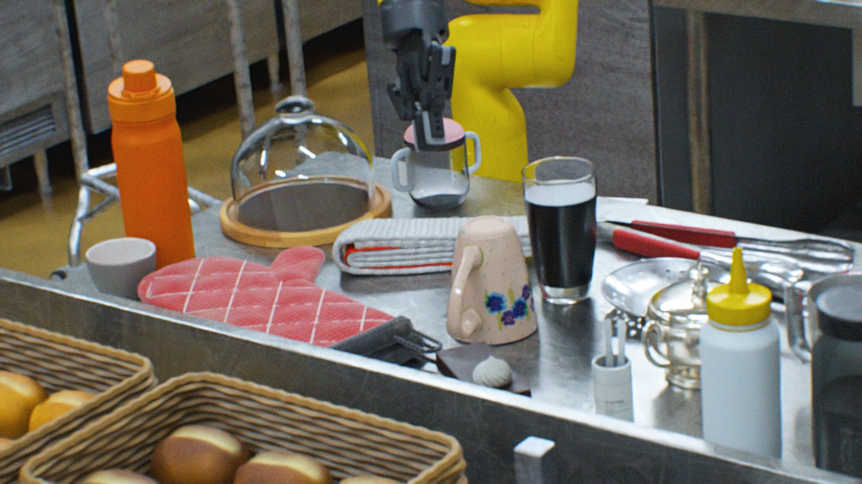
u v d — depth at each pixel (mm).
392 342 2141
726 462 1763
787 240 2313
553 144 3771
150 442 1872
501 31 2819
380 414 1982
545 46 2799
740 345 1825
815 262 2310
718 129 3812
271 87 5948
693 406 2029
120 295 2340
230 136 5615
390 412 1973
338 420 1813
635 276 2284
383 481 1739
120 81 2376
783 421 1987
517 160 2889
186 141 5604
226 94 5948
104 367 1968
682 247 2321
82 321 2191
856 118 4249
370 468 1809
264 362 2051
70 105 4539
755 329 1827
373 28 3924
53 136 5242
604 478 1847
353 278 2378
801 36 4006
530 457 1711
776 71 3950
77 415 1846
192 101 5914
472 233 2169
